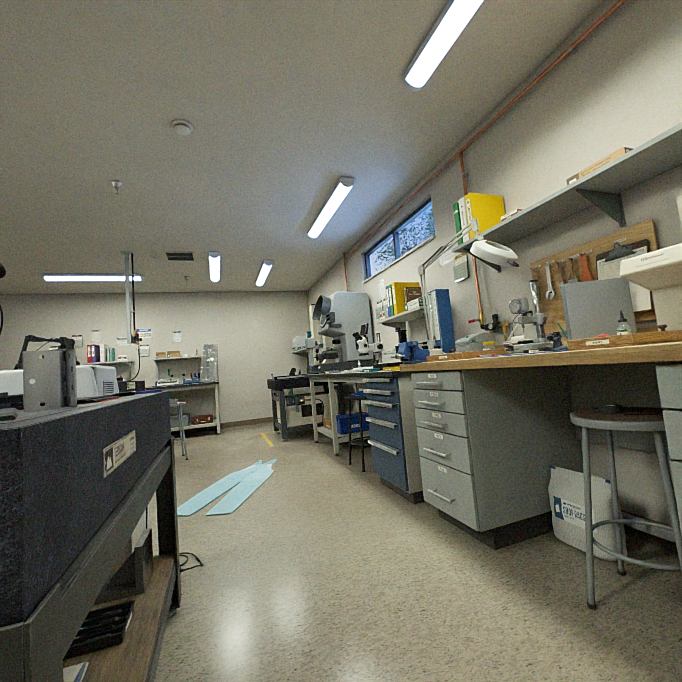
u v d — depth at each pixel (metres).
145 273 5.196
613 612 1.194
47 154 2.404
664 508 1.545
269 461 3.687
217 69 1.863
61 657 0.410
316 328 5.215
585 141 1.791
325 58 1.855
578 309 1.544
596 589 1.317
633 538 1.638
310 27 1.677
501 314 2.386
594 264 1.752
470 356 1.692
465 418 1.679
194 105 2.096
